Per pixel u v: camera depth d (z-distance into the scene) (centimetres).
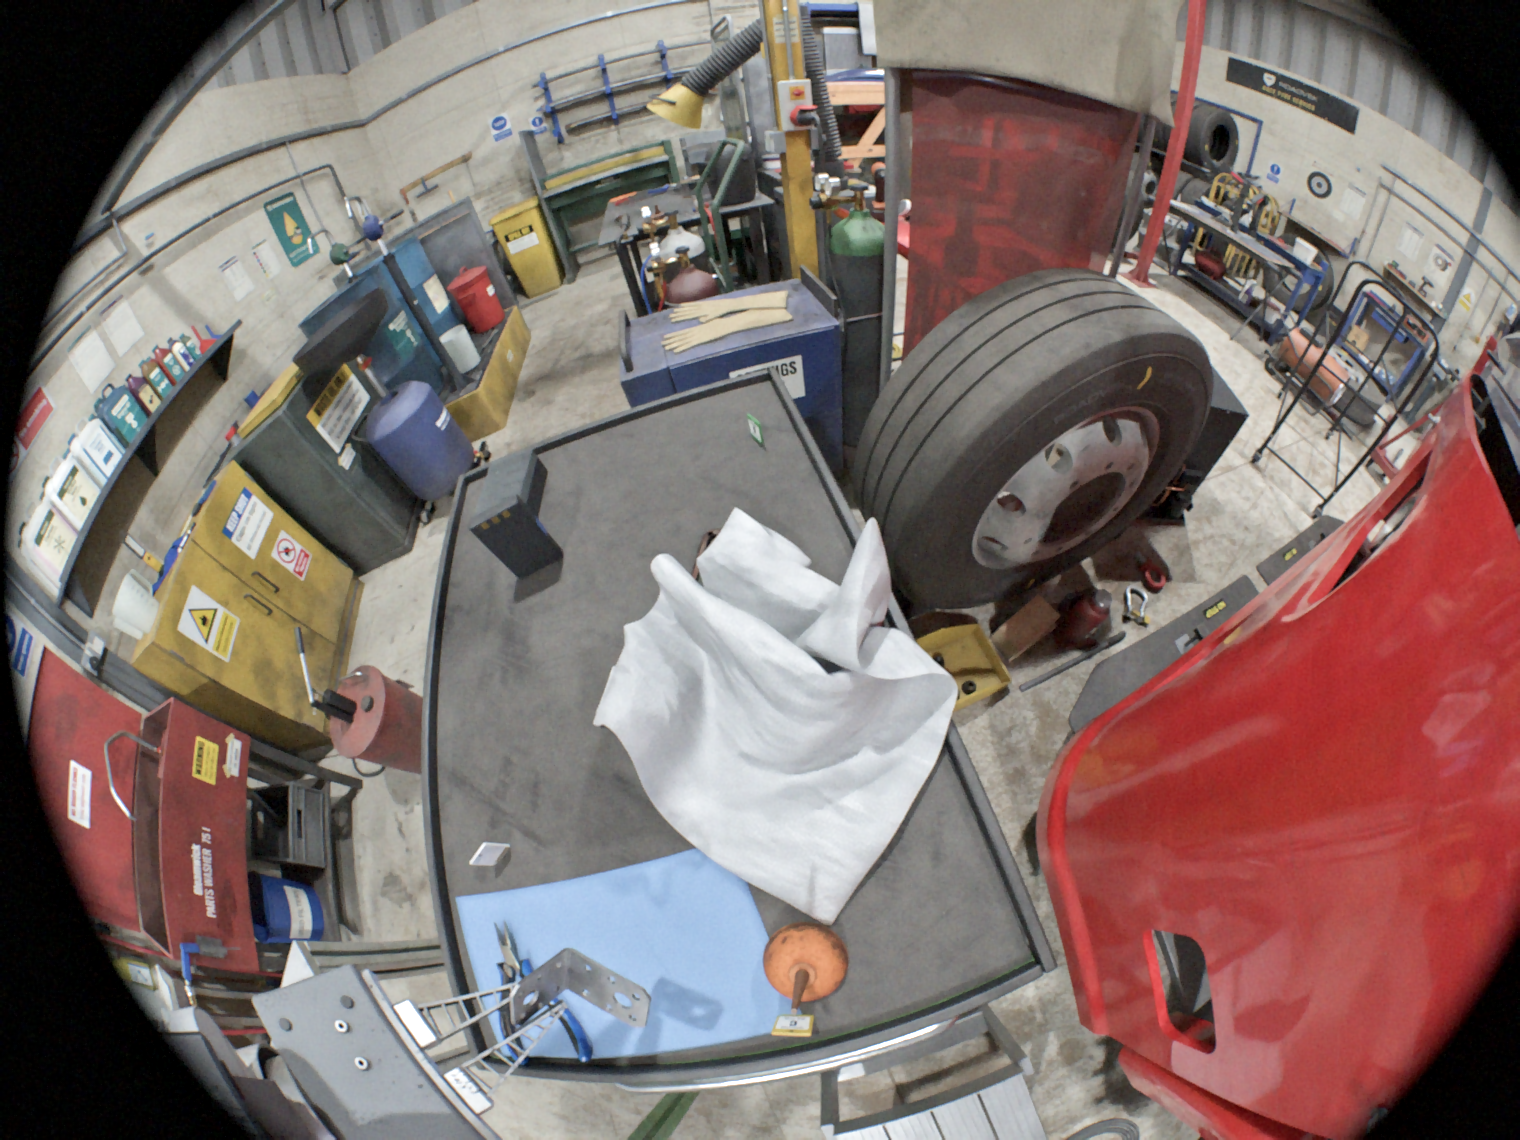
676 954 23.9
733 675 31.2
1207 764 35.0
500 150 256.1
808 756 29.2
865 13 202.4
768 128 202.4
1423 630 12.3
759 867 26.2
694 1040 20.1
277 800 90.5
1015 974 20.9
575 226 353.1
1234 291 279.7
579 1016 20.5
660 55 233.5
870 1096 67.3
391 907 92.4
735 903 26.0
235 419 109.4
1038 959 21.2
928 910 24.9
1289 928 17.3
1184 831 35.1
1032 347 67.5
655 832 29.0
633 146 306.7
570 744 32.8
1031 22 37.8
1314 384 188.3
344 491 138.1
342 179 157.8
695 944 24.3
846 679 26.2
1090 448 83.5
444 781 30.8
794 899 24.9
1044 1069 64.7
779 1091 69.6
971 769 29.0
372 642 153.7
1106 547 154.0
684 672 31.8
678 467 48.8
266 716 94.5
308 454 116.5
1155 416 86.0
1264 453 178.4
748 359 113.0
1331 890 14.4
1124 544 154.1
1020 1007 78.1
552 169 295.1
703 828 28.7
